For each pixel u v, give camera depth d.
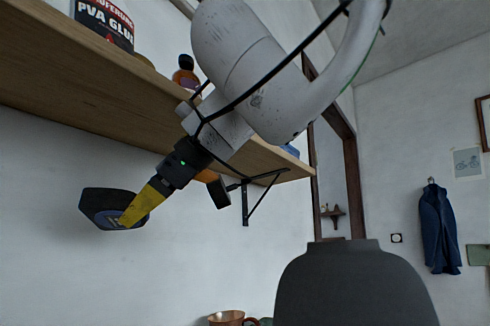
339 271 0.146
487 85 1.790
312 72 1.323
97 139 0.390
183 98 0.313
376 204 2.194
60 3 0.367
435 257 1.813
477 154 1.798
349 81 0.205
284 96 0.202
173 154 0.279
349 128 2.010
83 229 0.361
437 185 1.866
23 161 0.313
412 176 2.039
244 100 0.213
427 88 2.014
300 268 0.165
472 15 1.661
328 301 0.138
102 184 0.389
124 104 0.313
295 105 0.202
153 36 0.501
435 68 1.990
